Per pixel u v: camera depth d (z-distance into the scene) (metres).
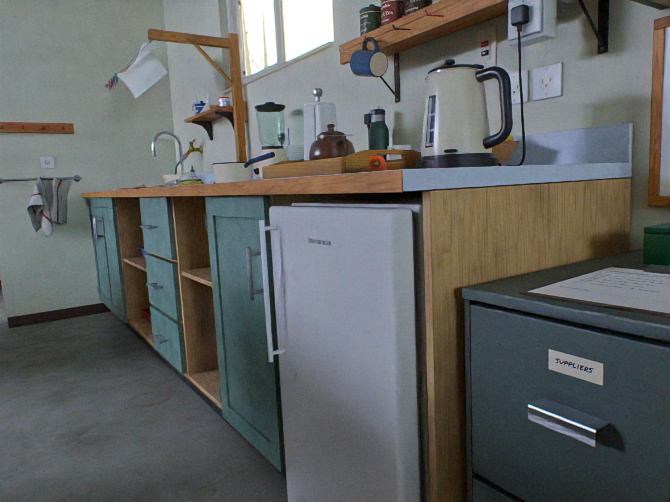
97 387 2.354
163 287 2.221
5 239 3.456
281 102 2.533
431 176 0.830
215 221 1.623
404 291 0.878
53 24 3.508
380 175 0.836
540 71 1.340
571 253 1.073
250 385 1.534
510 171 0.940
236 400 1.648
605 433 0.679
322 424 1.126
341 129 2.133
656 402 0.620
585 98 1.258
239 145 2.850
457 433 0.918
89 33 3.635
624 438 0.658
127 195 2.433
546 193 1.007
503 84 1.032
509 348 0.795
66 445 1.820
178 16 3.640
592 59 1.233
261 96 2.706
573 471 0.725
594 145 1.234
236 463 1.649
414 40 1.644
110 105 3.751
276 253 1.220
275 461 1.422
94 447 1.797
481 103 1.084
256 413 1.519
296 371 1.202
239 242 1.481
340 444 1.071
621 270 0.922
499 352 0.812
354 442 1.025
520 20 1.131
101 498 1.494
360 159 1.139
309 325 1.125
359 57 1.531
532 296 0.770
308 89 2.312
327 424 1.108
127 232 3.034
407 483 0.921
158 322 2.368
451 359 0.893
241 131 2.850
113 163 3.795
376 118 1.787
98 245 3.614
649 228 0.973
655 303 0.685
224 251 1.588
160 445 1.789
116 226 3.007
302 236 1.106
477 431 0.871
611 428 0.671
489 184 0.911
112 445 1.805
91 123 3.690
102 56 3.694
